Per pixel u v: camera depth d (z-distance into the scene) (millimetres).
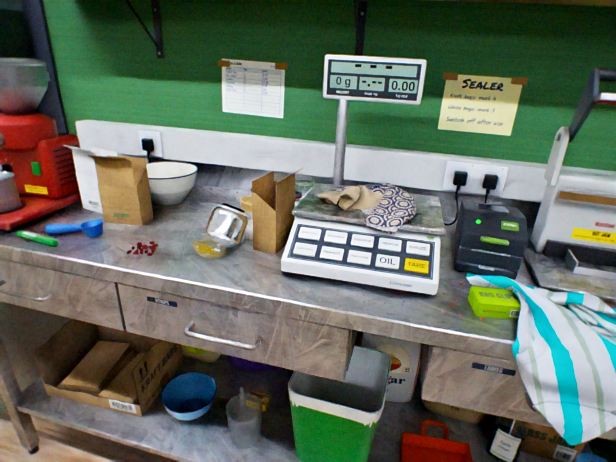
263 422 1245
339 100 1006
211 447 1154
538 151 1090
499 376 703
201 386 1321
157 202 1173
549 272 863
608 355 631
